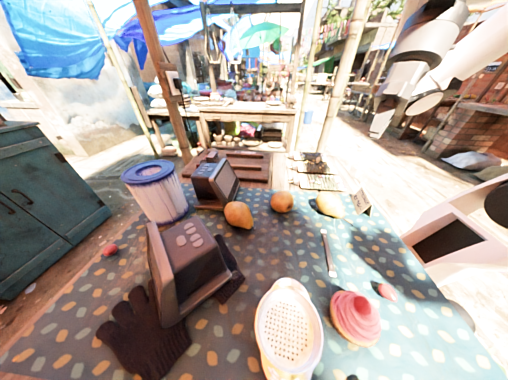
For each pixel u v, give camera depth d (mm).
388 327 232
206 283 256
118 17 2423
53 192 1066
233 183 465
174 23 3024
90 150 2551
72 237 1188
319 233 371
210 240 230
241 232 371
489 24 332
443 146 2513
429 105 443
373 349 213
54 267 1091
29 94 2000
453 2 231
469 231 358
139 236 358
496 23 324
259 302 256
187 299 240
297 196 484
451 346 217
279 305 251
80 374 193
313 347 211
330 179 522
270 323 235
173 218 389
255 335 204
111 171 2177
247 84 4487
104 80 2689
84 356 205
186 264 204
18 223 924
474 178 2133
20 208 928
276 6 1765
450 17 240
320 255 325
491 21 329
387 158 2632
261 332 224
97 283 277
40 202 1008
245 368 198
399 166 2397
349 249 337
